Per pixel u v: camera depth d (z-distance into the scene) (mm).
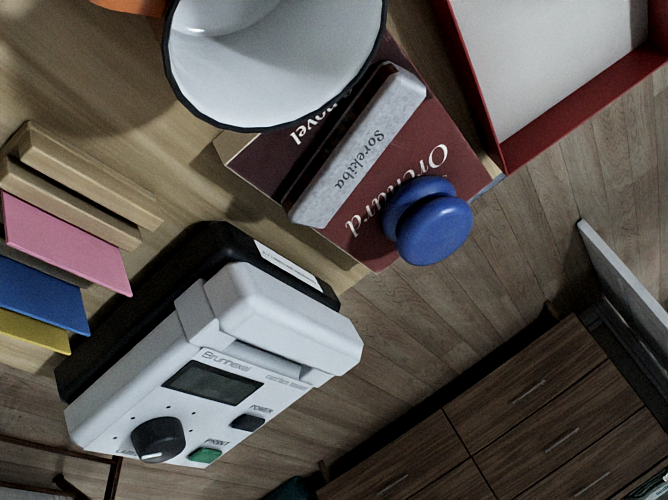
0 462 1752
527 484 2330
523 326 2754
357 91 325
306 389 431
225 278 338
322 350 390
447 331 2422
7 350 375
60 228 295
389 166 379
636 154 2113
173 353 343
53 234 286
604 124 1880
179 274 358
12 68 253
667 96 1934
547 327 2909
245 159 325
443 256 409
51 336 317
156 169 331
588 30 396
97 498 2188
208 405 390
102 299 382
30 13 240
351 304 1967
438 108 361
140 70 284
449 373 2750
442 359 2599
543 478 2329
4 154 273
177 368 346
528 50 386
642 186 2317
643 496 2128
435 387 2797
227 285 336
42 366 401
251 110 245
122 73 281
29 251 261
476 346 2666
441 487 2480
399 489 2556
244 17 287
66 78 269
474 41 360
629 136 2002
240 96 250
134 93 292
